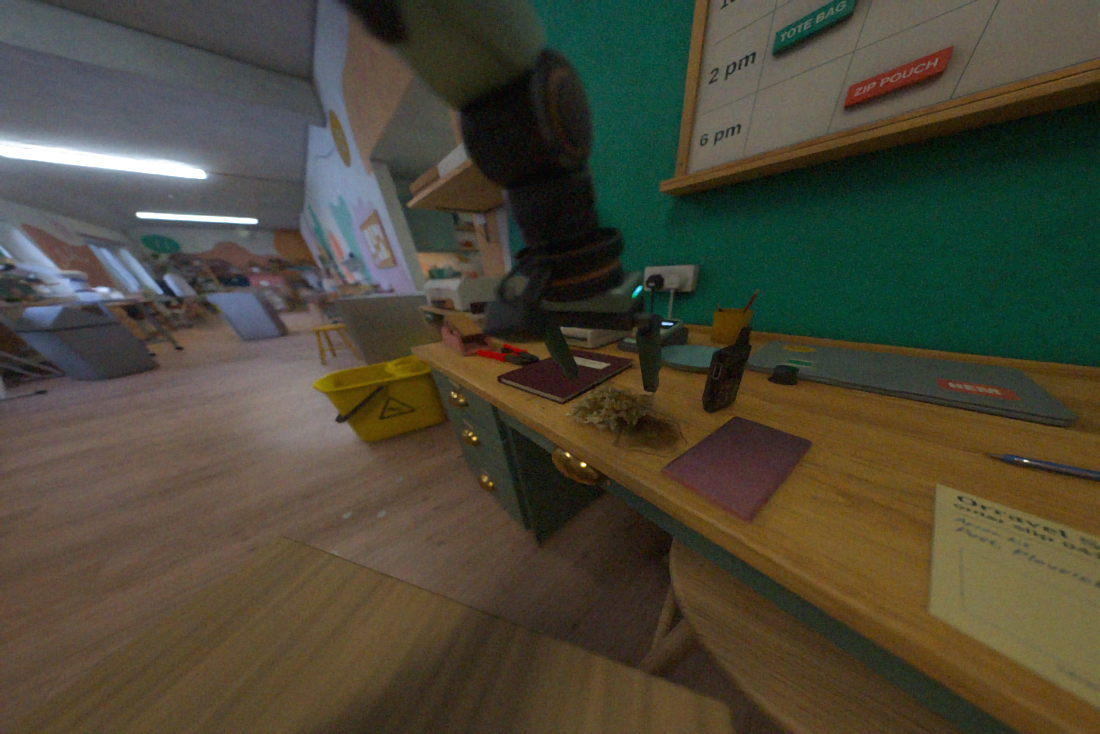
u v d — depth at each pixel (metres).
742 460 0.253
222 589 0.238
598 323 0.191
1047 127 0.352
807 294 0.587
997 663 0.126
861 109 0.438
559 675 0.178
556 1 0.700
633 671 0.179
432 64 0.091
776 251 0.595
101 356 2.460
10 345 3.041
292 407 1.761
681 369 0.495
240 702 0.173
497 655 0.189
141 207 5.484
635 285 0.173
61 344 2.304
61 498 1.067
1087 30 0.311
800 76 0.467
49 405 1.968
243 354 3.177
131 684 0.183
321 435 1.424
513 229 1.198
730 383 0.338
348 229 3.623
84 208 5.097
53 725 0.167
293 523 0.909
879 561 0.171
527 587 0.693
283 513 0.951
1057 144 0.352
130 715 0.170
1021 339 0.428
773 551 0.180
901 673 0.169
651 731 0.155
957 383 0.369
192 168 3.803
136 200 5.045
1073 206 0.360
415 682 0.178
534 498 0.699
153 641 0.205
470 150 0.122
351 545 0.825
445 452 1.241
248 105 2.153
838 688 0.274
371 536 0.851
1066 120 0.342
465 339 0.716
